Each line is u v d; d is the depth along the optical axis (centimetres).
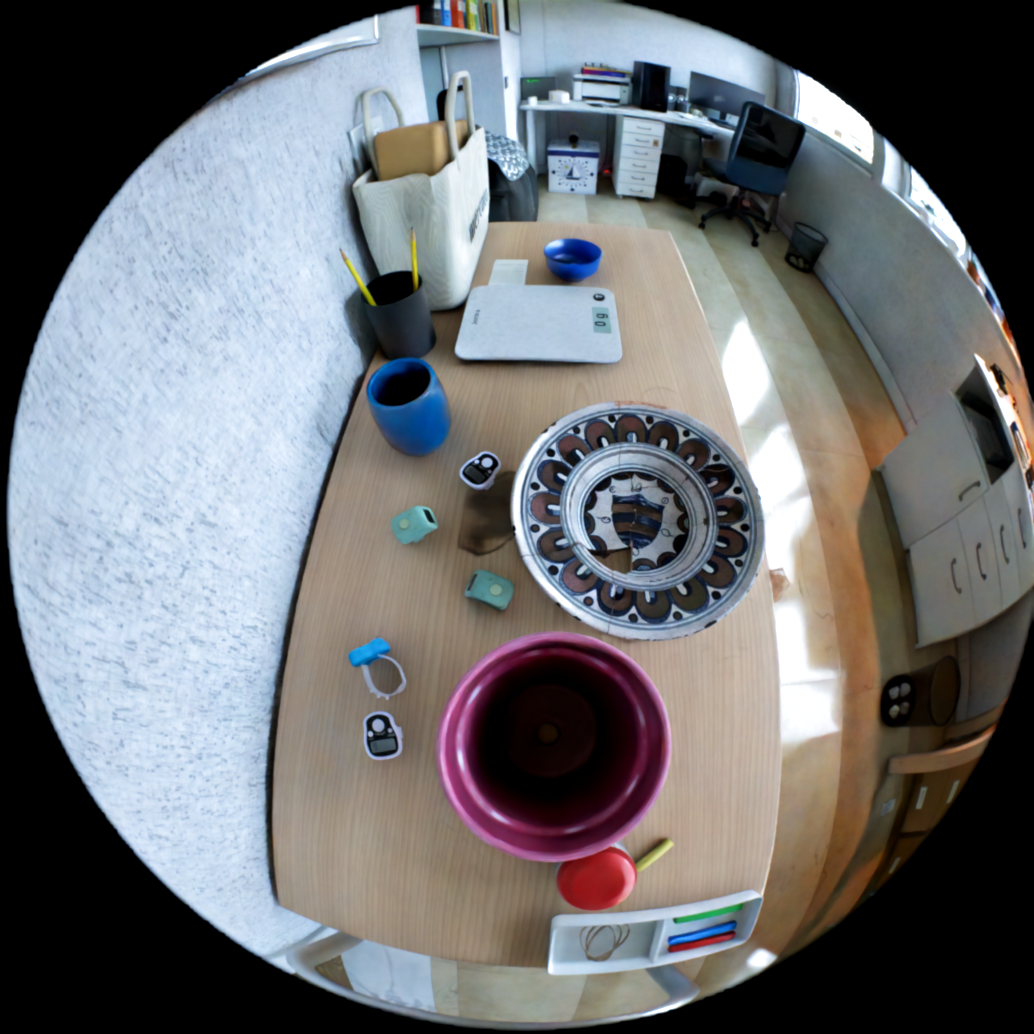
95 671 13.2
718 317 171.9
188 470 23.5
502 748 29.8
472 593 34.2
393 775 29.9
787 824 80.9
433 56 95.4
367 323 51.3
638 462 40.8
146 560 19.4
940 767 52.1
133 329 15.7
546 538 35.5
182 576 23.0
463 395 47.8
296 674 33.9
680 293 56.8
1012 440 48.4
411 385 42.2
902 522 117.8
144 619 18.8
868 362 161.9
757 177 165.6
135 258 13.4
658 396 46.9
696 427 39.6
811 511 125.4
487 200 61.0
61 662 9.8
